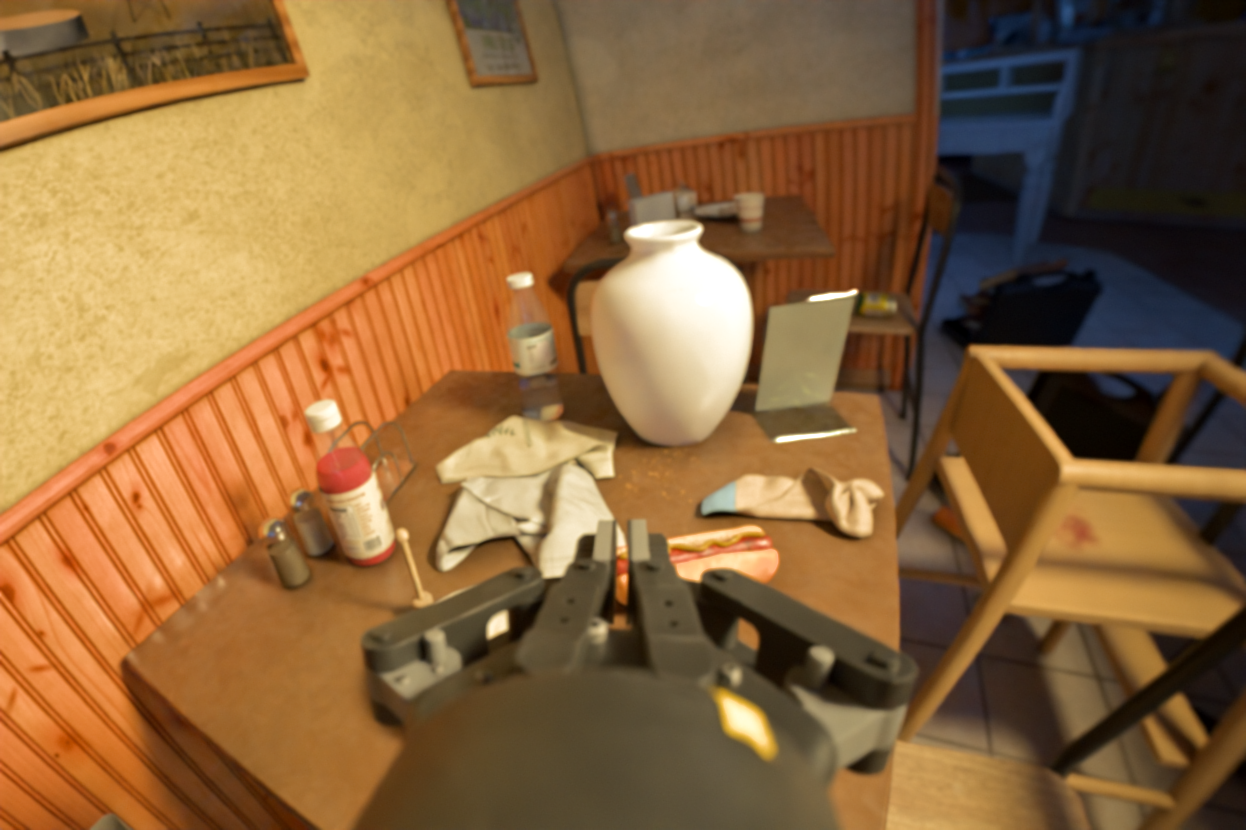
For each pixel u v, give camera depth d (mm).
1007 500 422
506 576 150
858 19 947
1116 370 380
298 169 763
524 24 1259
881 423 461
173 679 563
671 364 492
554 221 1516
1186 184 1238
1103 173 1571
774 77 1196
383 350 962
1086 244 1560
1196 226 1254
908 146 1041
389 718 133
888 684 69
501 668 111
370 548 593
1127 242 1422
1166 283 1115
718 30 1218
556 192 1520
